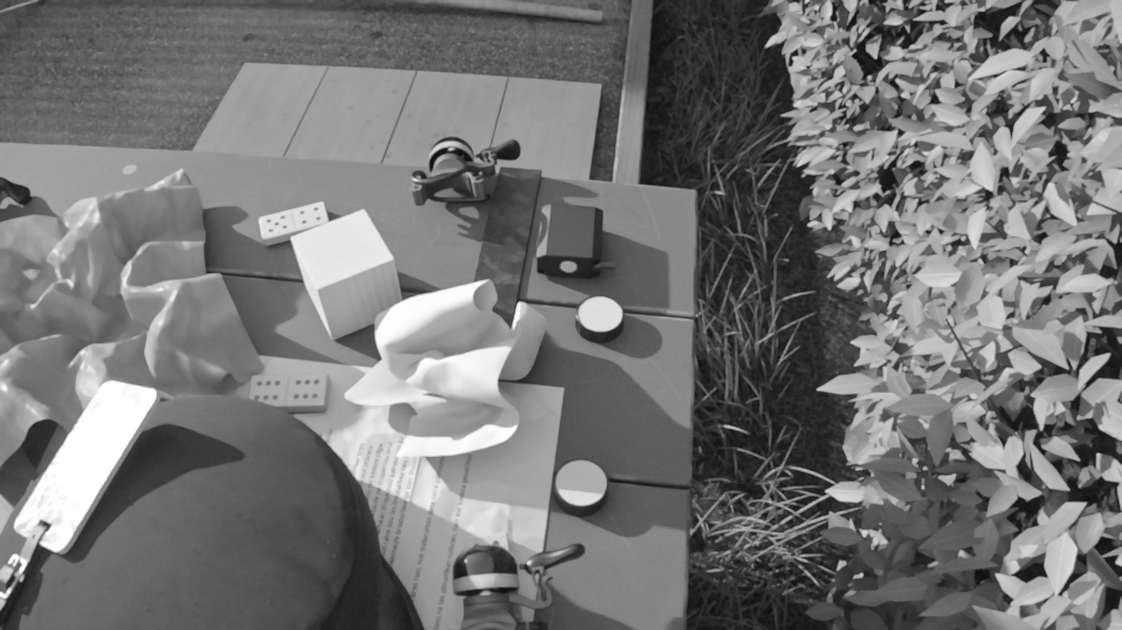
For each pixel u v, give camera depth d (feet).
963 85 3.079
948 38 3.200
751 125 5.141
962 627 1.973
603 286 1.880
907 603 3.319
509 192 2.045
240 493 1.256
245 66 5.260
